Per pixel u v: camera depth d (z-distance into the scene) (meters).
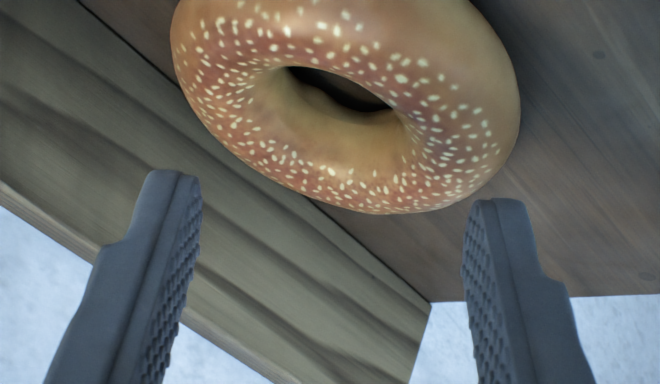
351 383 0.333
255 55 0.200
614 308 0.549
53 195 0.253
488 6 0.207
